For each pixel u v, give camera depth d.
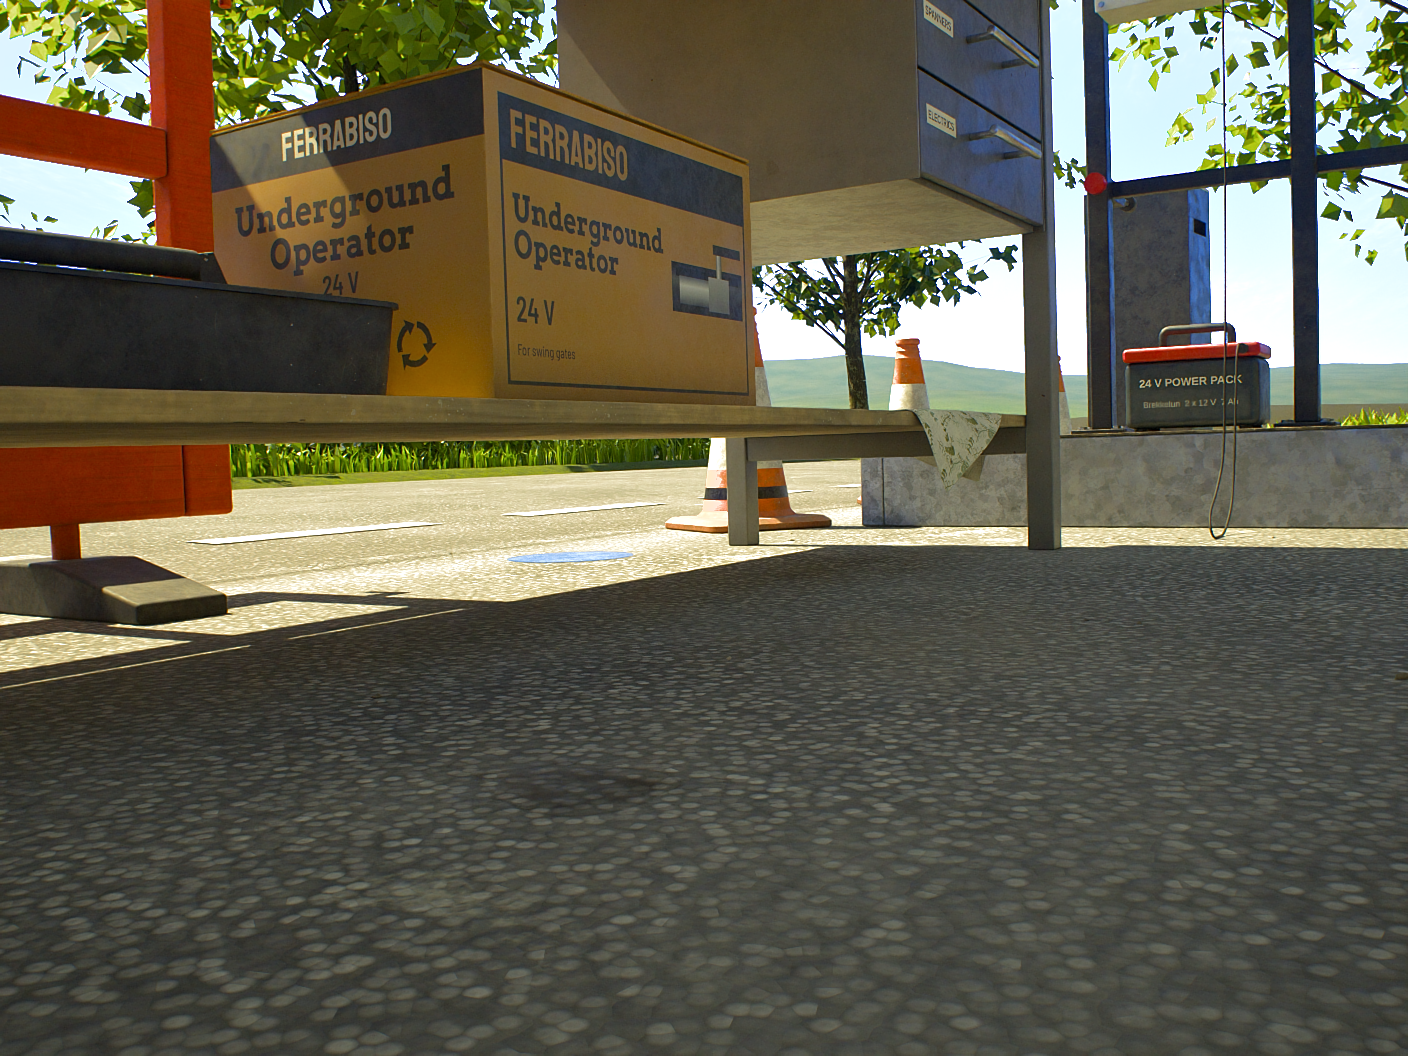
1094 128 2.328
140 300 0.742
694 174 1.200
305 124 1.036
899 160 1.420
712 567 1.728
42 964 0.392
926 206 1.584
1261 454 2.118
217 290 0.786
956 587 1.385
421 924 0.421
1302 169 2.140
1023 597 1.274
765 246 1.858
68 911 0.440
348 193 1.015
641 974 0.375
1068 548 1.849
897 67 1.413
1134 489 2.239
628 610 1.274
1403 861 0.447
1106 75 2.321
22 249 0.799
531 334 0.988
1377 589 1.238
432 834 0.524
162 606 1.290
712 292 1.231
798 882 0.452
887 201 1.545
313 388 0.858
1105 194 2.326
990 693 0.786
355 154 1.009
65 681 0.938
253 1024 0.347
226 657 1.037
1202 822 0.504
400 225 0.988
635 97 1.609
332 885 0.463
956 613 1.169
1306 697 0.738
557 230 1.016
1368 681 0.778
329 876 0.473
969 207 1.598
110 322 0.727
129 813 0.568
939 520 2.446
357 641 1.110
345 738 0.715
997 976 0.365
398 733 0.724
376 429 0.910
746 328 1.290
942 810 0.536
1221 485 2.157
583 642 1.062
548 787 0.595
